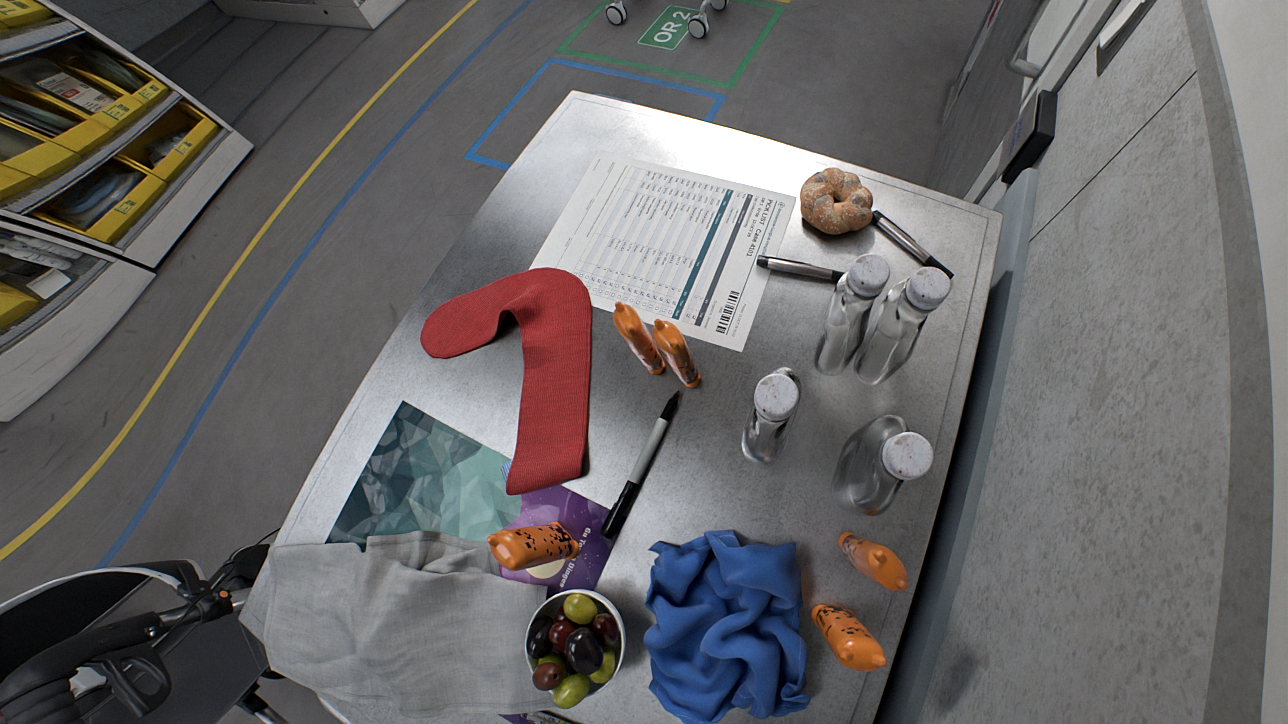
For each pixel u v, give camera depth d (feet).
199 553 4.176
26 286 5.038
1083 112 1.579
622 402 1.382
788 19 7.078
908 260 1.538
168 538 4.234
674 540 1.234
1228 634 0.489
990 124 3.066
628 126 1.808
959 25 6.998
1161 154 1.013
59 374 5.047
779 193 1.649
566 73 6.737
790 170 1.695
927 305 0.952
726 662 1.049
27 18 4.218
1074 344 1.178
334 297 5.369
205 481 4.492
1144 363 0.875
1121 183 1.177
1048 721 0.737
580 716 1.074
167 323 5.371
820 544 1.221
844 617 1.021
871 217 1.540
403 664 1.037
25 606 1.922
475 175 6.008
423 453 1.333
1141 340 0.907
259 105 7.154
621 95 6.477
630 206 1.650
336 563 1.180
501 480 1.300
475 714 1.071
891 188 1.654
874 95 6.339
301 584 1.176
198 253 5.834
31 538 4.261
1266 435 0.544
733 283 1.518
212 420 4.783
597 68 6.743
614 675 1.011
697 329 1.461
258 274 5.589
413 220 5.766
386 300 5.315
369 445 1.348
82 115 4.576
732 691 1.079
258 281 5.542
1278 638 0.434
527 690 1.079
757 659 0.999
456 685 1.086
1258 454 0.545
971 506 1.394
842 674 1.101
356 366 4.995
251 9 8.268
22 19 4.202
